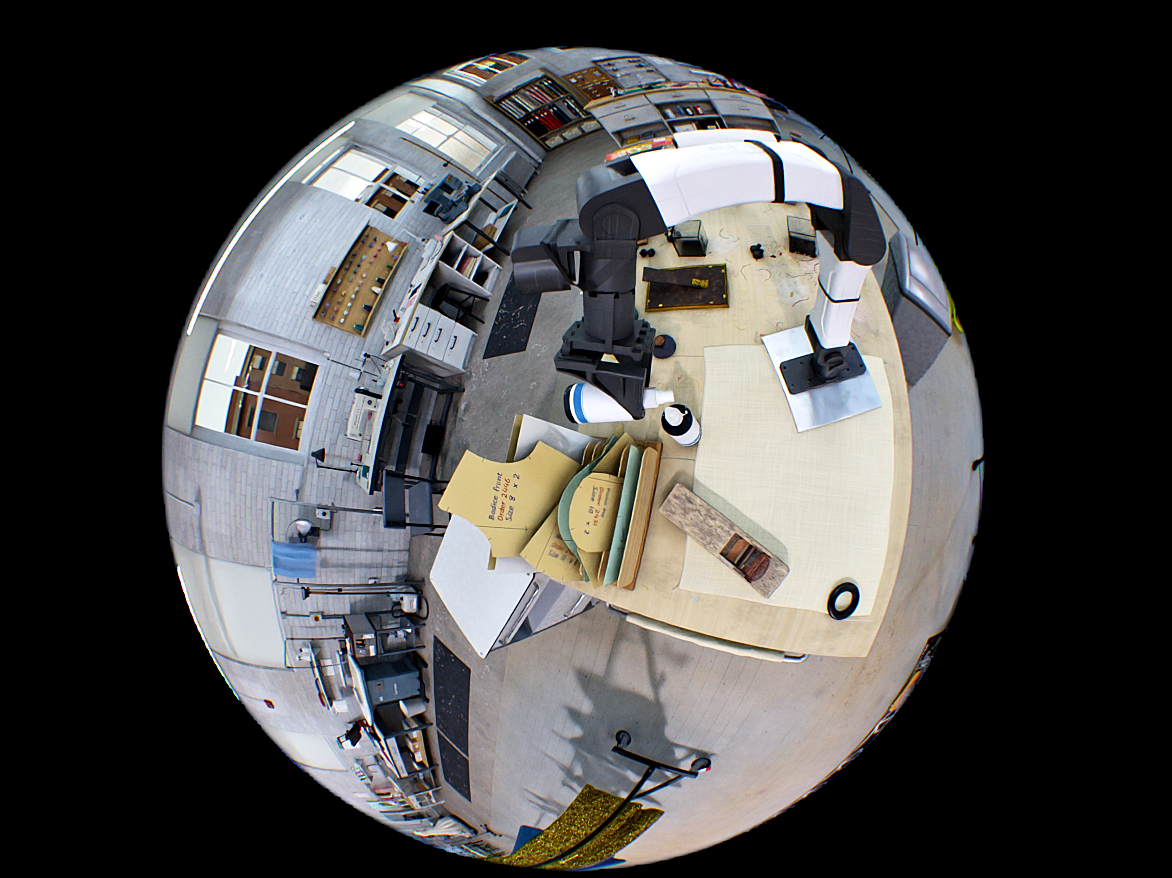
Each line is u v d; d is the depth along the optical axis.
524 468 0.504
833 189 0.072
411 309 2.131
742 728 0.887
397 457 2.549
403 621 2.584
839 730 0.464
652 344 0.323
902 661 0.376
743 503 0.484
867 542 0.319
